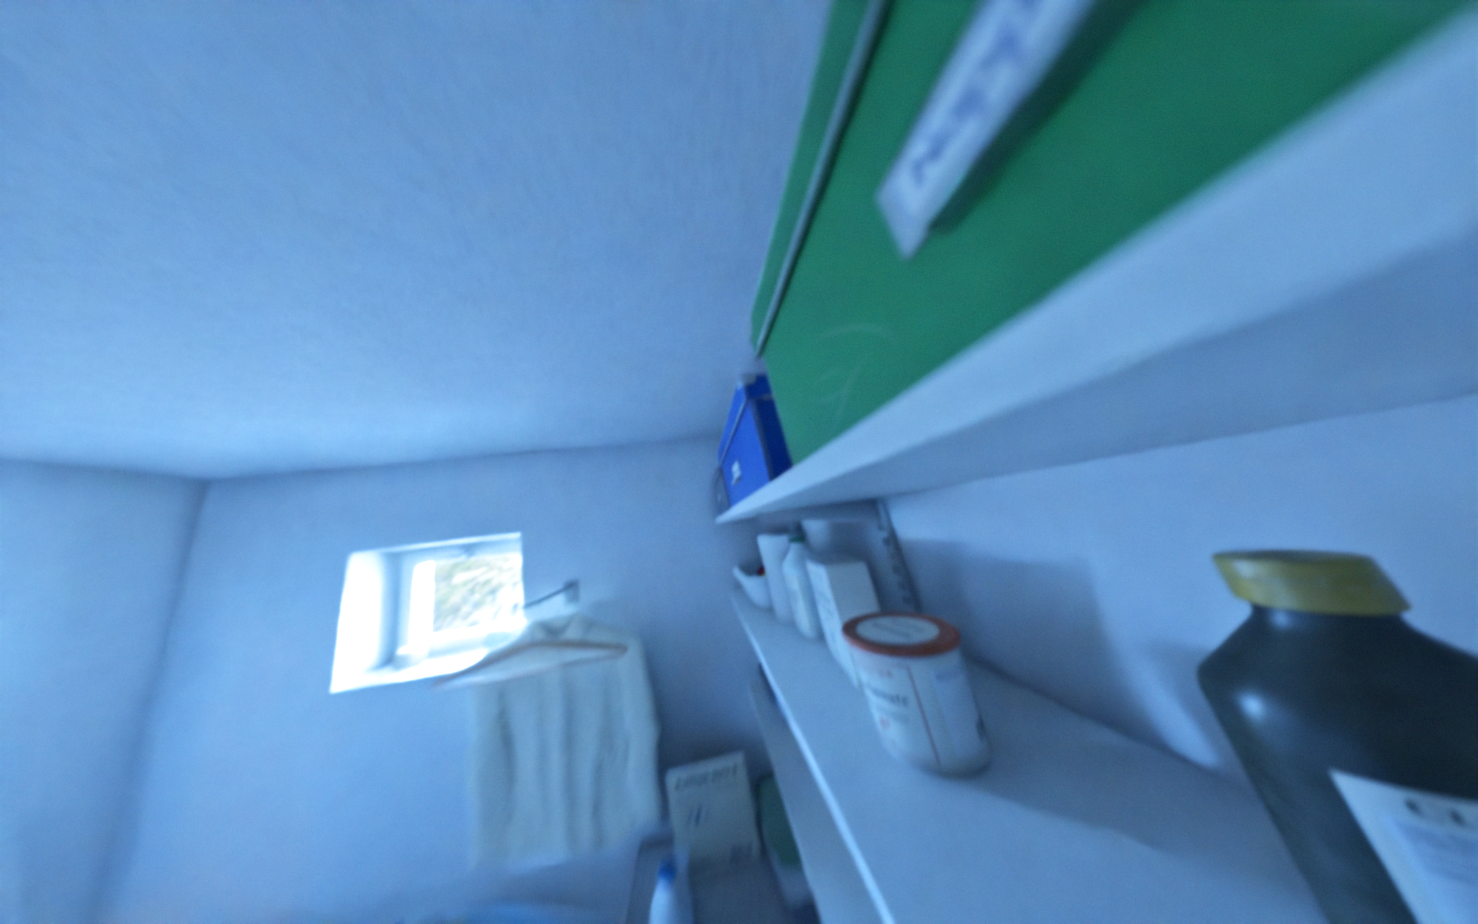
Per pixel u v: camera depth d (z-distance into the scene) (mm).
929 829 200
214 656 856
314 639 890
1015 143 60
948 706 244
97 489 789
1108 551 253
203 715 819
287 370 520
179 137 240
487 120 252
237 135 243
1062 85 52
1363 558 123
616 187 312
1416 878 105
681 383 741
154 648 827
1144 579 235
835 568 399
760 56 236
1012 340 54
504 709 804
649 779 777
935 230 77
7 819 628
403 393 633
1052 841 184
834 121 104
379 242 336
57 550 726
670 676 959
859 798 227
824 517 528
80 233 294
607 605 997
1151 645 238
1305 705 121
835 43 98
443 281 392
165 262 328
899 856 186
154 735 798
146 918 710
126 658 785
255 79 217
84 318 380
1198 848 172
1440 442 135
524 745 788
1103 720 278
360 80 224
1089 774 223
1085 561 269
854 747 276
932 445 85
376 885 764
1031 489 301
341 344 477
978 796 217
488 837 722
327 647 888
